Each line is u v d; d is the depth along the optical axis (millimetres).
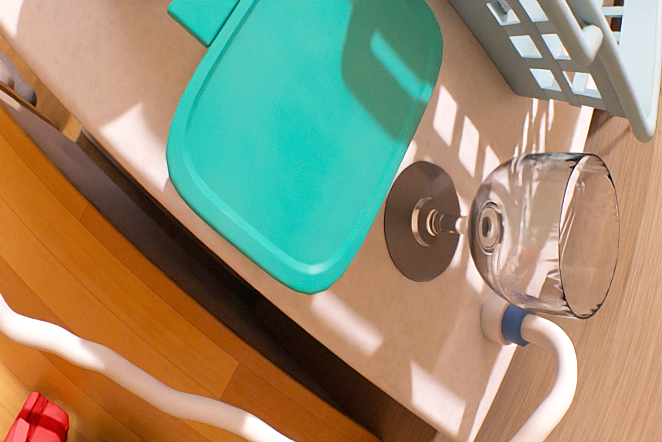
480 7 280
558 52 311
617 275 328
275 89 181
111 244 368
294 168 185
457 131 312
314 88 188
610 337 306
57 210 343
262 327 877
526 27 257
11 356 320
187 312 400
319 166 190
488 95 324
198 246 1168
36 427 275
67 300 349
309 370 735
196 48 235
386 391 299
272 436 294
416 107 207
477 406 332
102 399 364
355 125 196
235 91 174
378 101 200
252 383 428
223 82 171
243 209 177
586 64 182
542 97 305
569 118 373
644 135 212
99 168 1010
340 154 194
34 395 312
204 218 169
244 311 890
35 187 332
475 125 319
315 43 187
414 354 302
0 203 315
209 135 170
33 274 333
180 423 397
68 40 202
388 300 292
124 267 373
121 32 216
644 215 325
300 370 670
